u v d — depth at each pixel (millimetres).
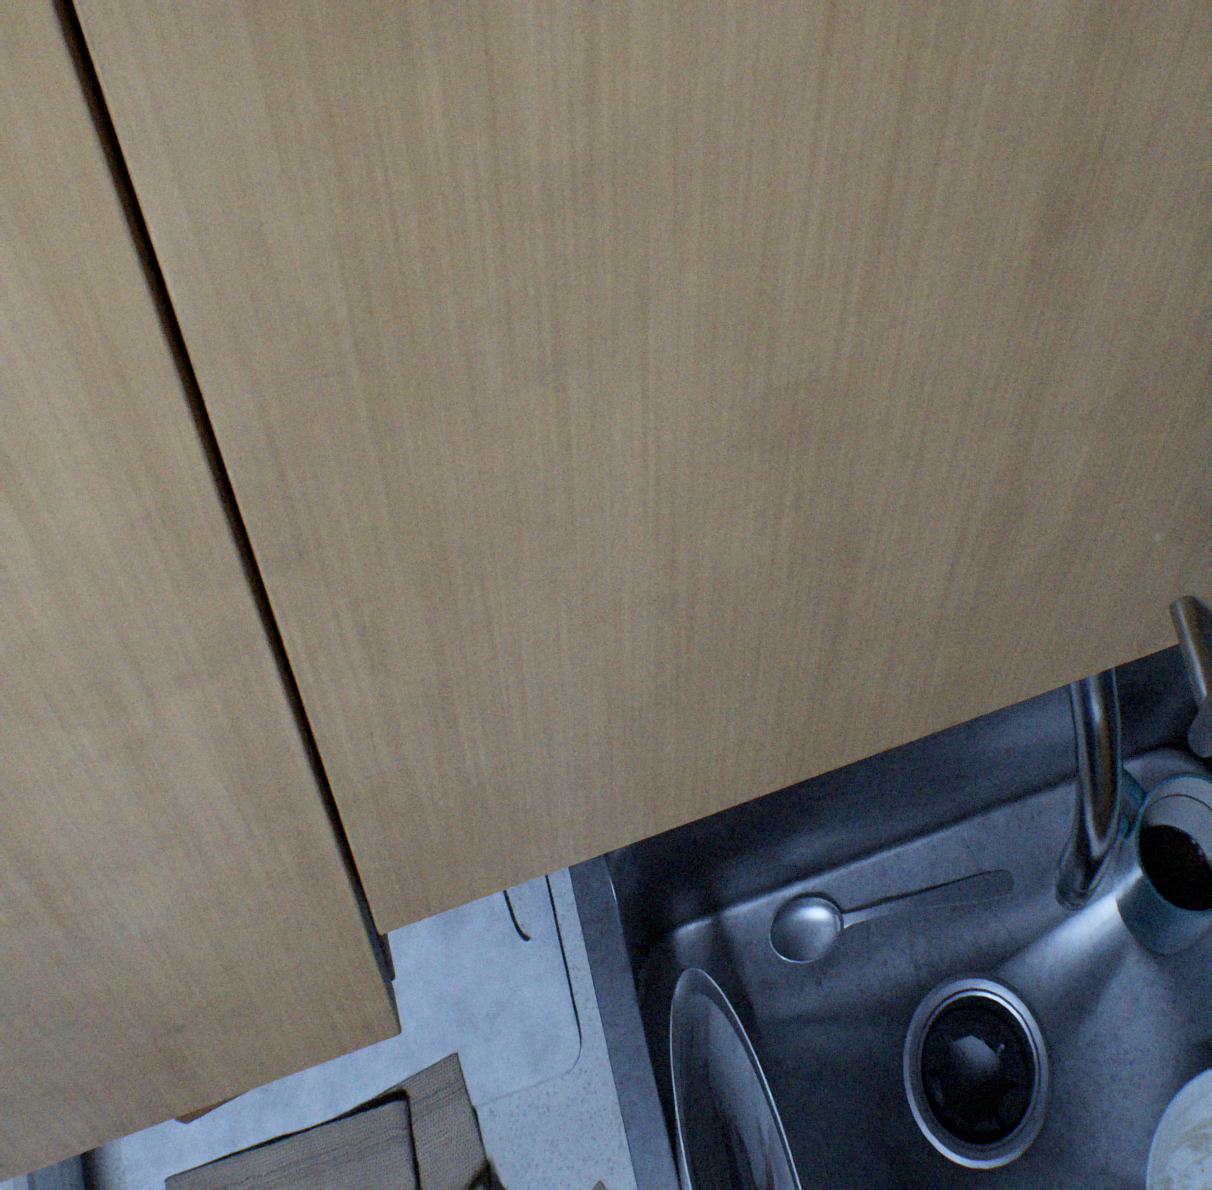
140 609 609
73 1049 884
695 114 505
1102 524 788
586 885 1504
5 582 573
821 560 733
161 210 470
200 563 599
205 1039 928
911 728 900
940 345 637
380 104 465
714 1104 1551
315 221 491
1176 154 592
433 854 838
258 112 454
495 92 475
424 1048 1468
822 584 750
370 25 444
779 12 485
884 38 505
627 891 1539
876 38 504
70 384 511
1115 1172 1639
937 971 1681
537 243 527
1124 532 802
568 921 1500
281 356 530
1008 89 539
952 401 669
